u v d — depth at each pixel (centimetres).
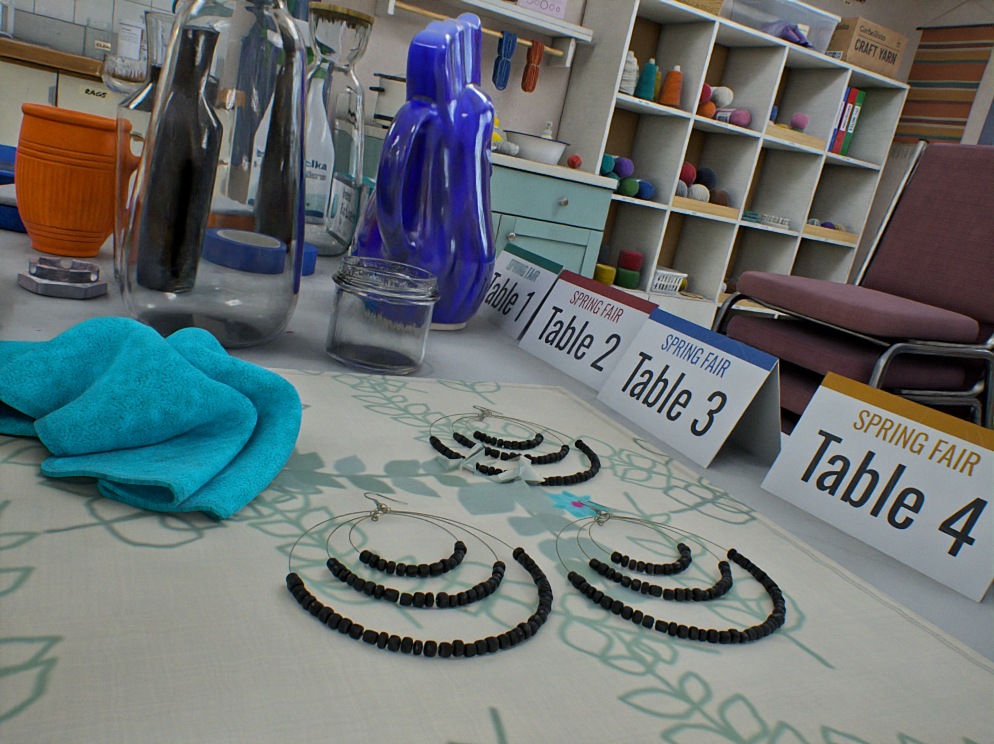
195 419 32.8
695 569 33.7
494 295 77.9
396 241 61.3
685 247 395.8
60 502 28.4
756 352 48.3
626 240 371.3
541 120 349.0
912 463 41.1
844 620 32.1
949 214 189.3
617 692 24.4
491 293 78.6
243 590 25.5
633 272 354.3
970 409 175.2
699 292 385.4
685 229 396.6
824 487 43.6
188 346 33.0
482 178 66.6
